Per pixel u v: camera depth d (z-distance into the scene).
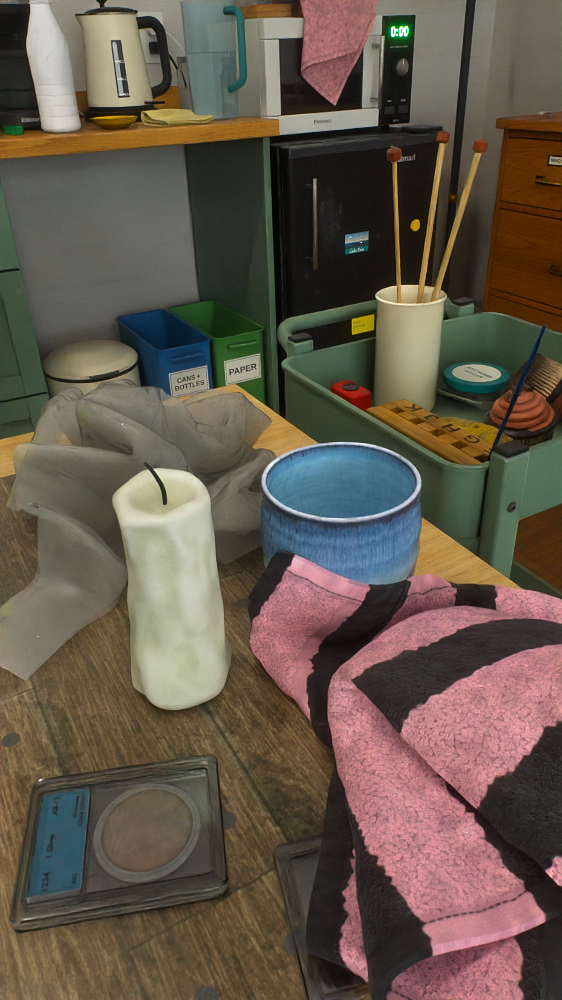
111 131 1.527
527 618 0.359
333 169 1.800
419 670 0.315
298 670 0.369
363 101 1.893
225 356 1.950
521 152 1.911
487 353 0.875
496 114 2.521
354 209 1.878
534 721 0.280
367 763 0.297
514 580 0.955
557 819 0.252
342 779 0.302
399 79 1.916
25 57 1.568
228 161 1.896
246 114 1.872
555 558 1.706
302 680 0.362
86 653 0.407
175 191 2.161
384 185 1.890
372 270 1.988
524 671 0.301
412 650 0.330
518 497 0.548
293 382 0.725
